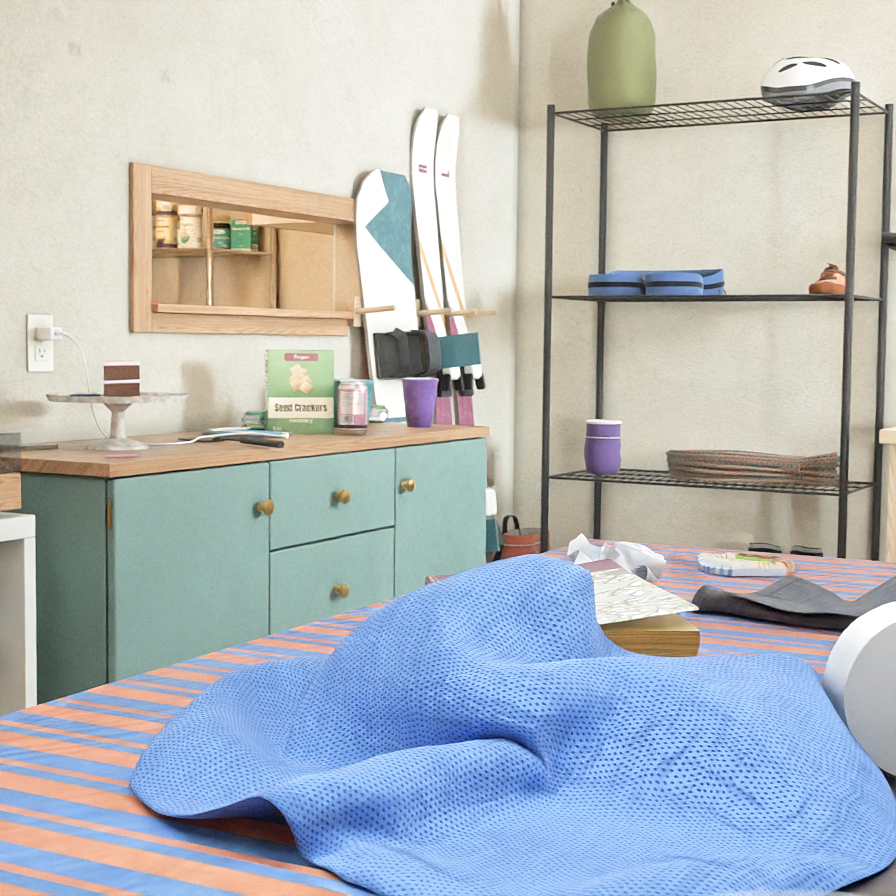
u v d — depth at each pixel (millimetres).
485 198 4611
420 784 443
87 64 3047
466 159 4492
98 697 619
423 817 441
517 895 390
